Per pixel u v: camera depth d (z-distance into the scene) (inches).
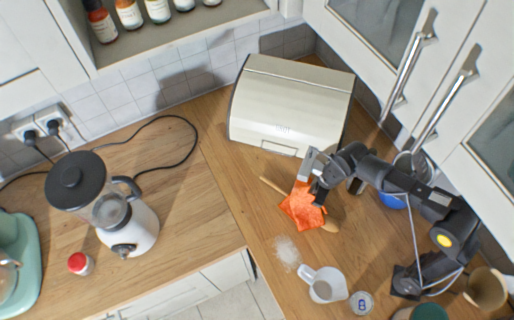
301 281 34.66
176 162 43.02
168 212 39.28
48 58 20.58
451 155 17.69
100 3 22.26
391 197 37.04
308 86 40.13
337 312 32.78
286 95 39.94
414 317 26.92
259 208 39.34
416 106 18.84
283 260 35.95
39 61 20.37
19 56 19.58
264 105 40.30
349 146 27.26
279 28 45.93
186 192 40.67
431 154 19.30
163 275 35.24
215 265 43.88
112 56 24.18
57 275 35.06
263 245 36.92
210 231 37.93
